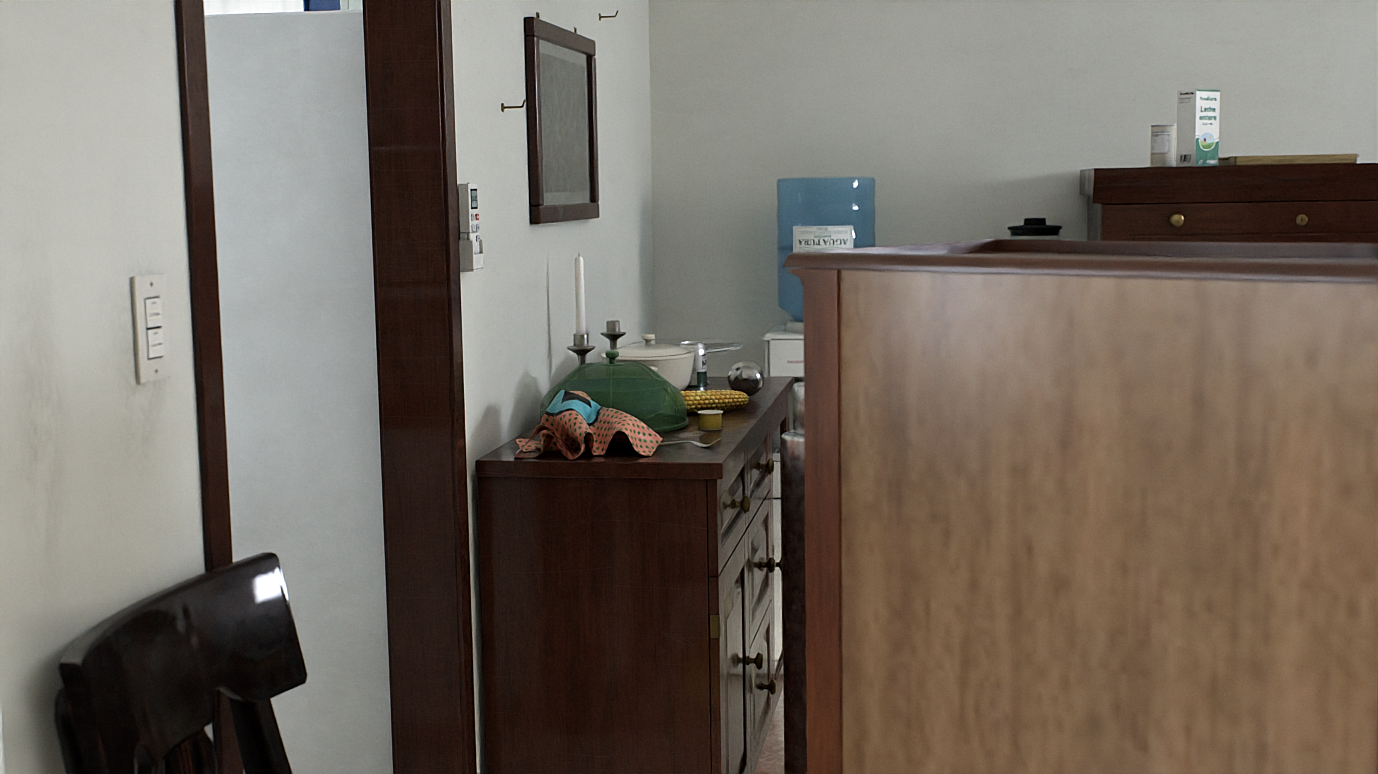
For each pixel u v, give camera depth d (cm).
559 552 296.2
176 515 185.3
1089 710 156.0
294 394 298.7
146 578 178.5
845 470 172.7
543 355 350.7
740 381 371.0
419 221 282.0
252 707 189.8
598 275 404.7
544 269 351.3
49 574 159.4
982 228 462.5
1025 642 160.0
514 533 297.1
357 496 299.2
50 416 159.5
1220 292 143.1
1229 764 147.0
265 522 302.6
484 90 306.1
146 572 178.5
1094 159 455.4
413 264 283.1
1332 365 137.2
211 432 191.7
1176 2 447.0
